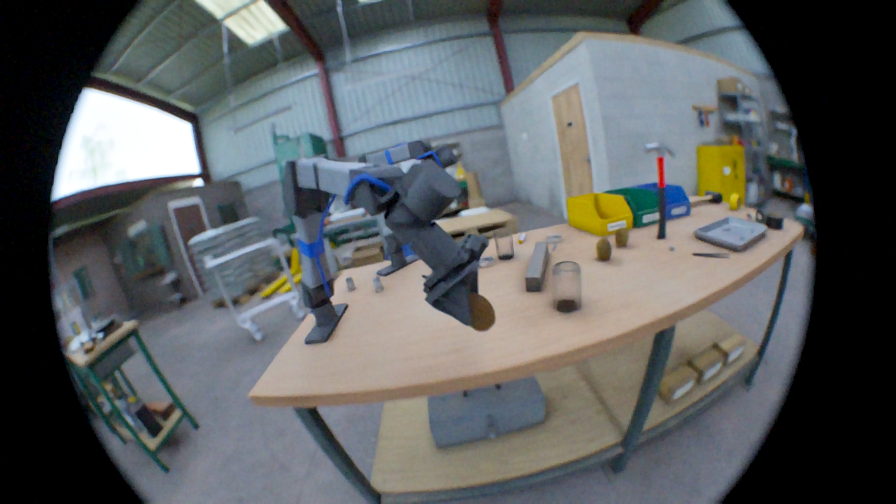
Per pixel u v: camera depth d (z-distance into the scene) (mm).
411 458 842
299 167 469
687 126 2585
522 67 6132
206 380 1778
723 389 621
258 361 2016
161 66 3513
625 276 593
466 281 365
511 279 747
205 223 5083
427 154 843
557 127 3750
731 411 615
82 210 2787
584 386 965
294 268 4630
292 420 1335
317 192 541
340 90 6243
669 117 2567
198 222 4860
